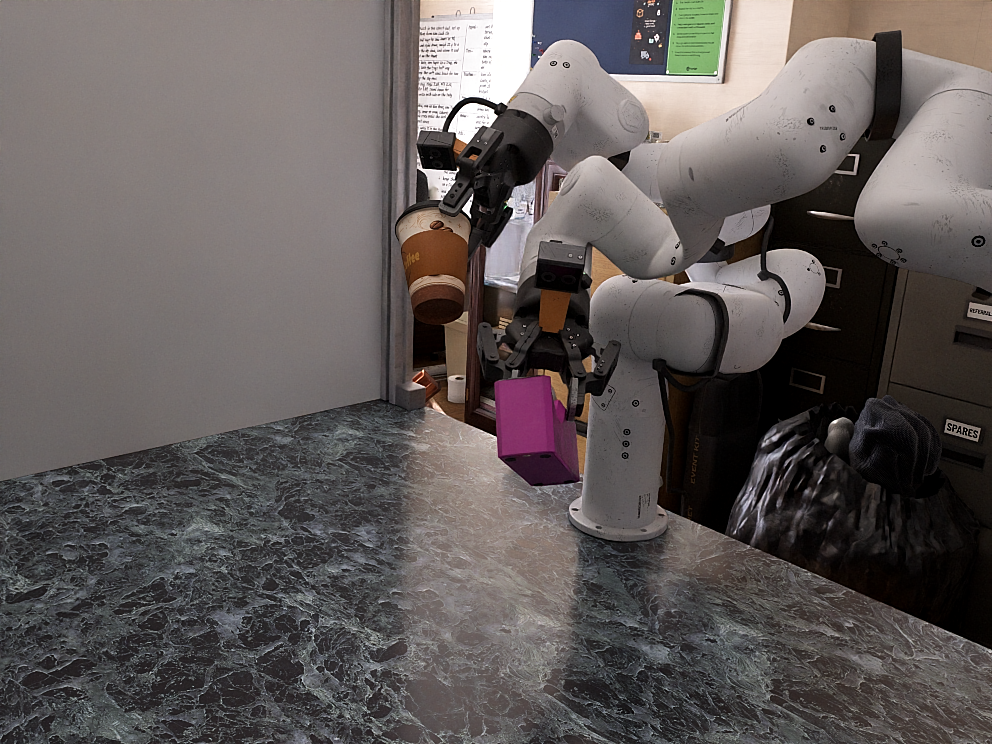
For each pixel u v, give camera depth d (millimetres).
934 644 937
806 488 2142
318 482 1250
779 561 1094
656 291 1044
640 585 1024
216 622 914
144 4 1183
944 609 2087
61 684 810
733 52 2949
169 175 1259
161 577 992
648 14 3156
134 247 1250
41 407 1218
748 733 790
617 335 1071
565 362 843
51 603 933
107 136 1192
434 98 4525
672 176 805
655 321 1022
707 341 1011
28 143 1131
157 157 1242
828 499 2094
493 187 1016
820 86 708
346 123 1425
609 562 1072
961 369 2310
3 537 1061
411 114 1455
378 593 982
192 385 1357
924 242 634
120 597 950
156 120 1229
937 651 925
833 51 725
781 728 798
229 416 1411
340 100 1409
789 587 1035
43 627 892
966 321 2282
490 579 1021
